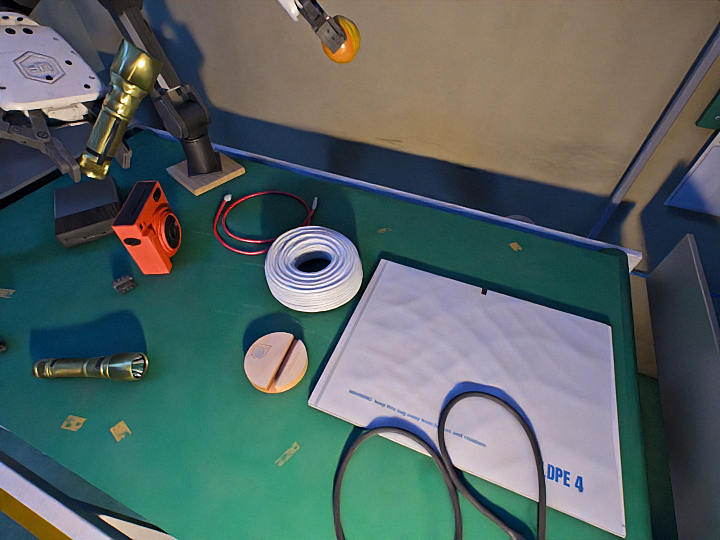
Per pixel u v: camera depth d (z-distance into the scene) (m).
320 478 0.443
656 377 1.375
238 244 0.724
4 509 1.091
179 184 0.865
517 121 0.952
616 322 0.599
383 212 0.795
